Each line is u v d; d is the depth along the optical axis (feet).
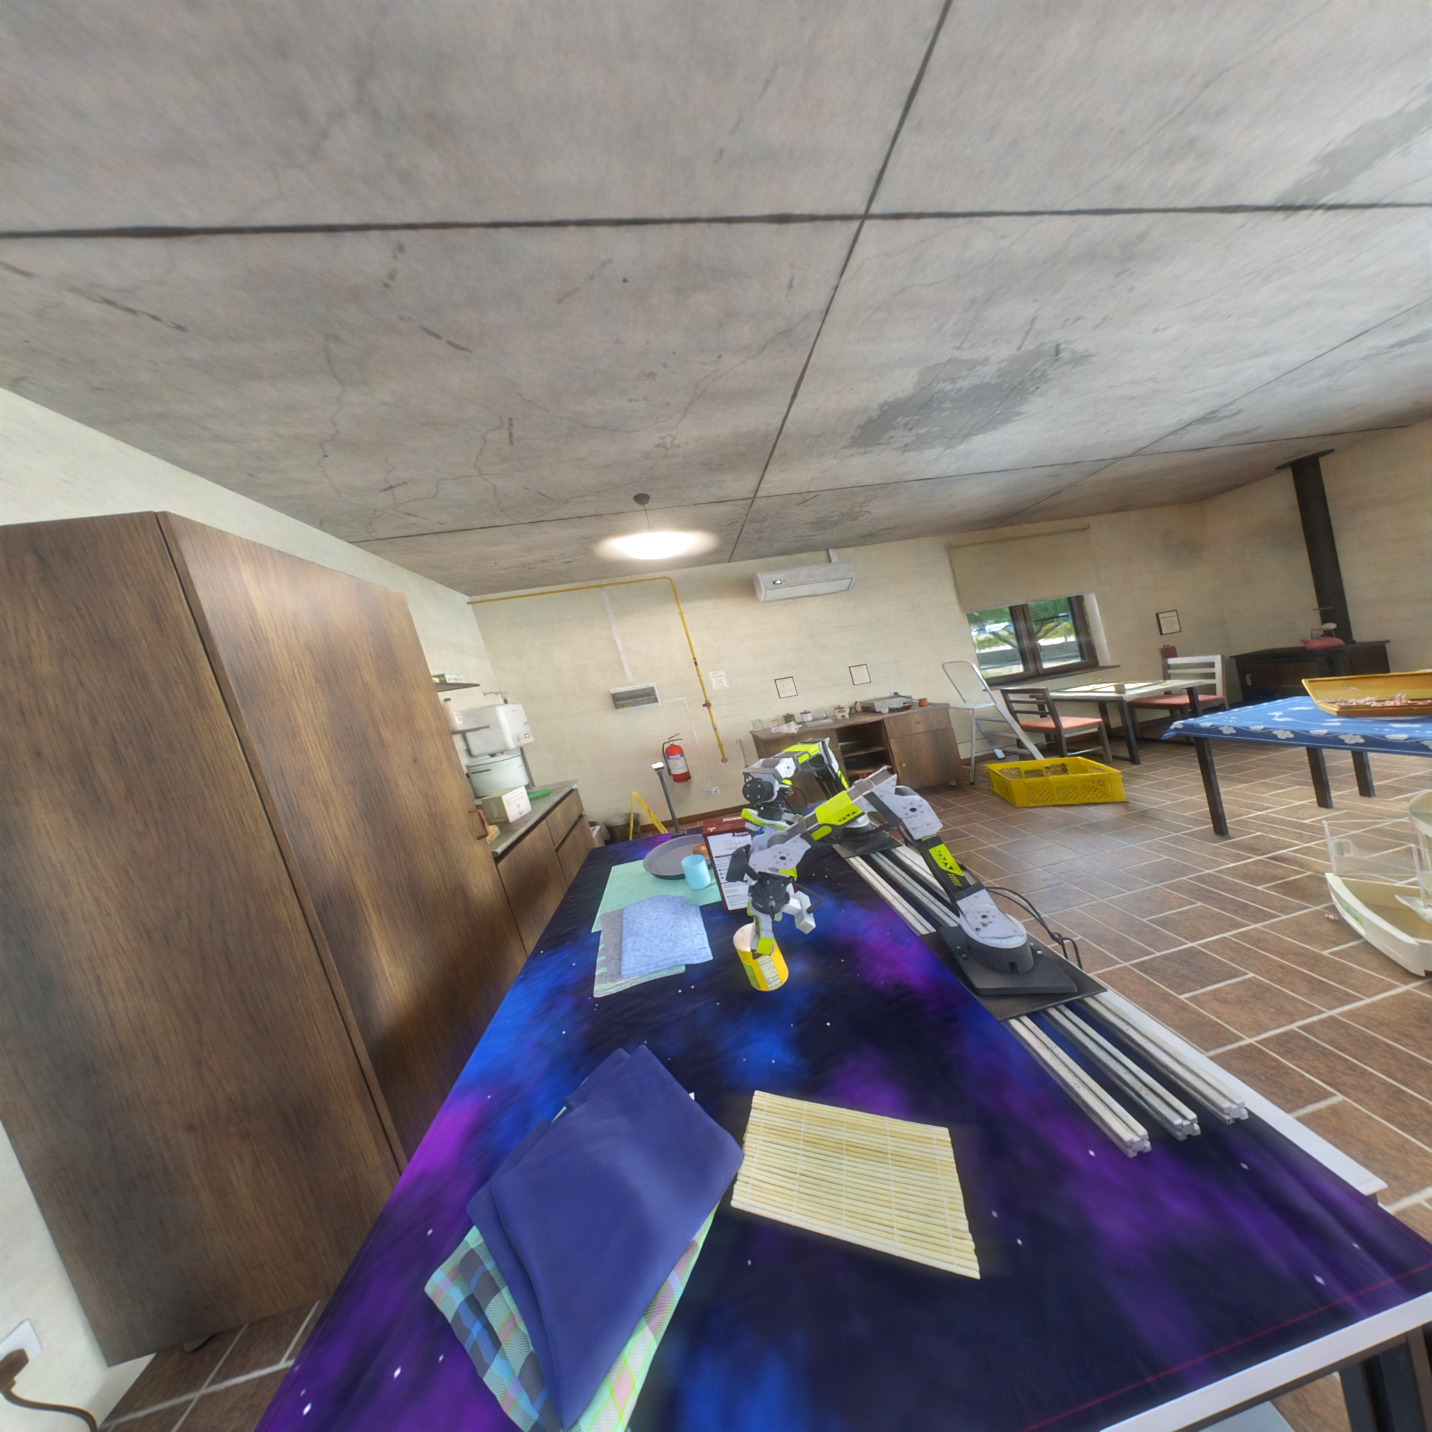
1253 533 11.325
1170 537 12.056
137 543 2.147
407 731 3.502
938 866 1.999
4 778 2.097
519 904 4.448
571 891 3.894
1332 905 4.280
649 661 10.147
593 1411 0.978
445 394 3.682
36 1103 2.151
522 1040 2.201
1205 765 5.833
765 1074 1.788
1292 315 4.534
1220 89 2.419
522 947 4.257
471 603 9.402
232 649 2.287
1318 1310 0.980
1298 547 10.628
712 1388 1.013
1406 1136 2.446
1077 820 7.058
